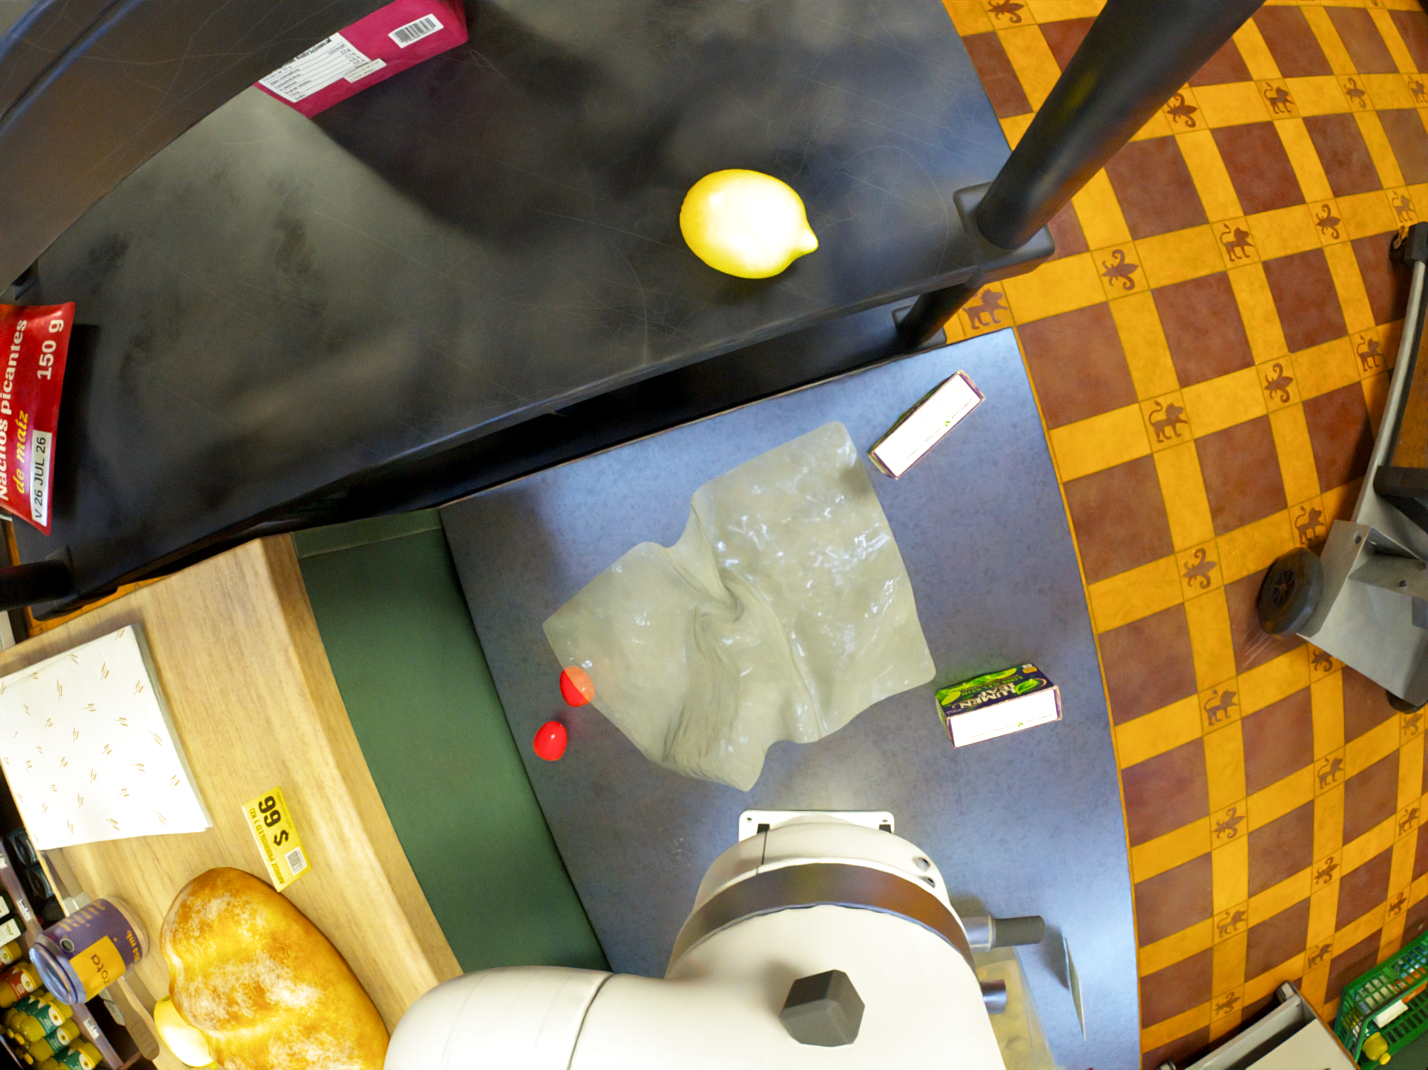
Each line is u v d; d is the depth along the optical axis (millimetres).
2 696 459
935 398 555
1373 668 1246
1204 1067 1346
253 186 512
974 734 566
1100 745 626
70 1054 1220
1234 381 1374
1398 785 1361
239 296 518
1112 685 1443
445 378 502
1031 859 639
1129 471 1415
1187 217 1362
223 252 518
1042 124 295
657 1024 118
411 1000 442
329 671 461
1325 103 1285
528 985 128
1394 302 1302
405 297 502
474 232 494
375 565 562
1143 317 1391
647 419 944
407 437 507
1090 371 1411
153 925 474
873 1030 114
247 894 423
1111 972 636
